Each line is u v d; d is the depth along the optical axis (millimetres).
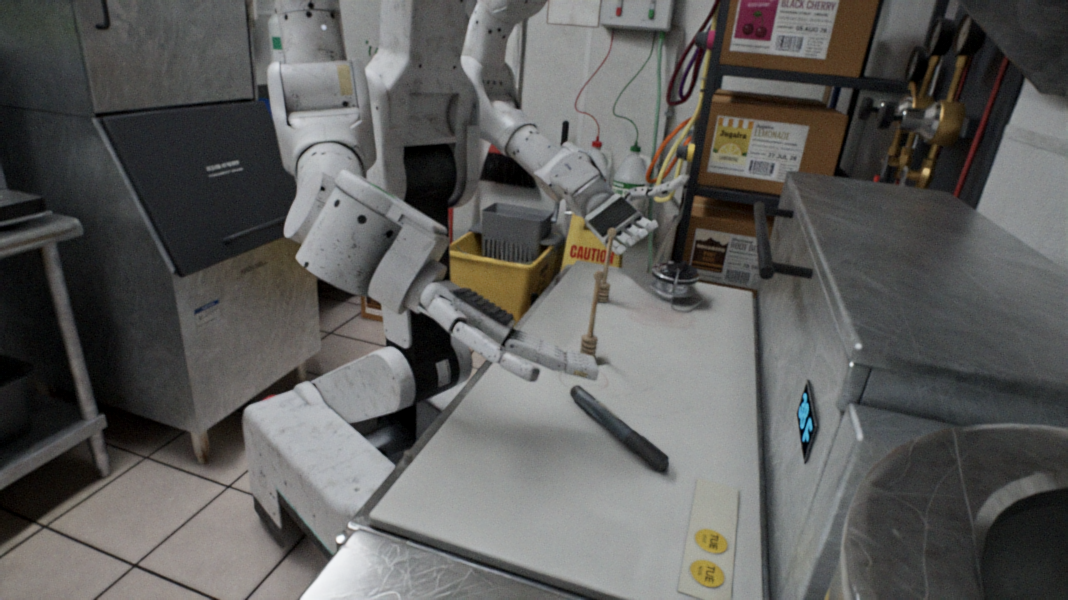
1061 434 231
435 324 1238
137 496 1640
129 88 1441
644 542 461
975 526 181
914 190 795
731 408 647
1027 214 733
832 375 375
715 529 478
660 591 420
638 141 2600
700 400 657
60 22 1311
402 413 1705
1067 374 321
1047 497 207
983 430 230
